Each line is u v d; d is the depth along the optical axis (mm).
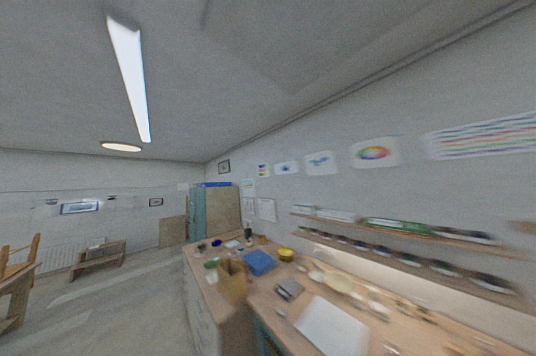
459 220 520
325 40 525
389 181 680
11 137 1351
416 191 608
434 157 571
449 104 547
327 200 921
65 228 1815
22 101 829
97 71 641
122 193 2247
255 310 592
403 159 644
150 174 2550
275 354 547
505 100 459
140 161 2493
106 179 2161
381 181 704
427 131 589
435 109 574
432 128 579
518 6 438
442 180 554
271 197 1366
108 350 863
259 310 585
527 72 433
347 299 621
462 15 476
